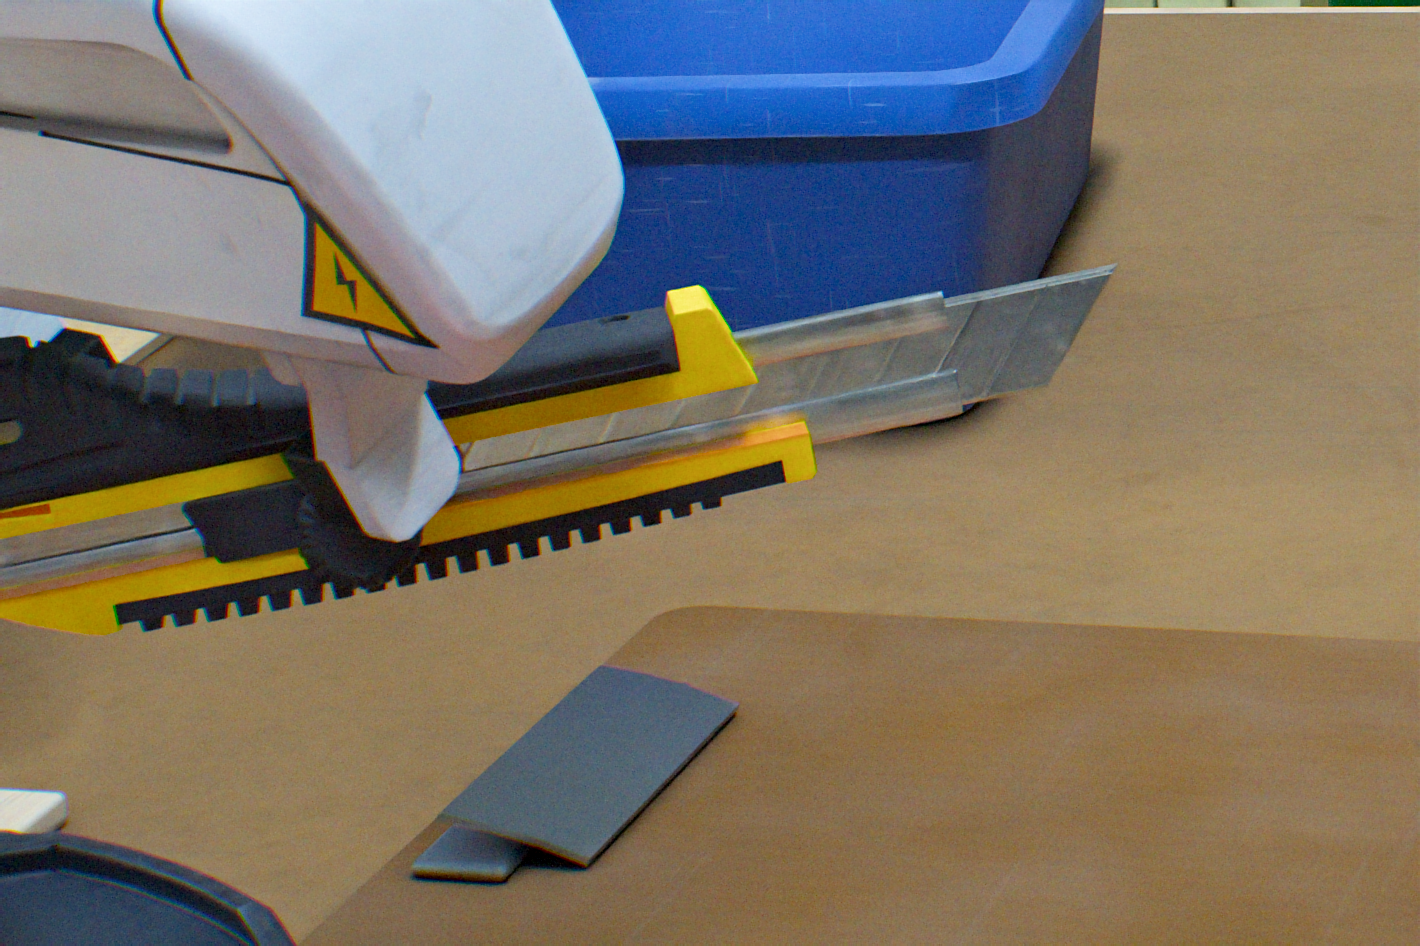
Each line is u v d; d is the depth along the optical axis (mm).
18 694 968
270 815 889
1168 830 856
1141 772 888
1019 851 848
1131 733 911
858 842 855
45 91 541
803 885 834
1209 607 999
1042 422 1155
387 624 1007
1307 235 1352
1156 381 1191
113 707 957
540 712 944
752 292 1140
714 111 1107
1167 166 1455
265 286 539
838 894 829
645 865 847
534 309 529
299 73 499
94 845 677
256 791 903
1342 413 1154
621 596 1022
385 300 523
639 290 1142
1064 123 1328
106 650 996
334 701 956
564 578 1037
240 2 496
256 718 947
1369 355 1210
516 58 525
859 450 1135
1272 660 953
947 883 833
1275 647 962
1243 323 1249
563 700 914
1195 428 1145
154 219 543
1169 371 1201
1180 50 1652
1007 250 1201
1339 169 1442
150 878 670
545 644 989
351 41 505
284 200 522
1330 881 827
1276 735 907
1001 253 1187
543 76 529
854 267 1135
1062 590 1015
